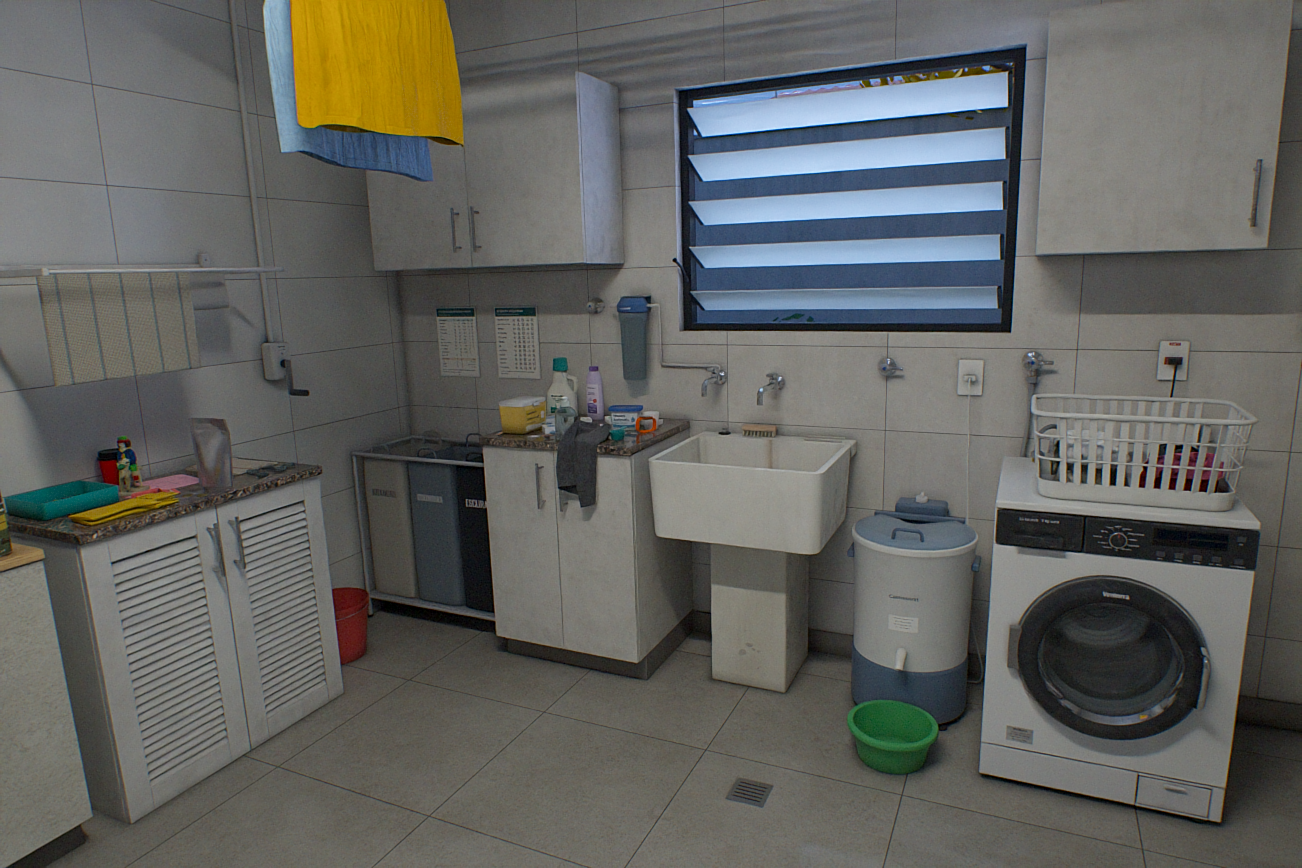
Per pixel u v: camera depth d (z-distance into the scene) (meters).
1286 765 2.369
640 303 3.104
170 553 2.322
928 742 2.357
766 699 2.841
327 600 2.865
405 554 3.499
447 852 2.120
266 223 3.055
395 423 3.750
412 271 3.669
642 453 2.849
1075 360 2.614
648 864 2.058
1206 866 1.984
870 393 2.912
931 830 2.151
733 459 3.076
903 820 2.194
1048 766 2.265
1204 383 2.476
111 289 2.212
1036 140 2.540
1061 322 2.610
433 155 3.118
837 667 3.055
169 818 2.279
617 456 2.786
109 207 2.529
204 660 2.442
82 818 2.125
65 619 2.186
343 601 3.352
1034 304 2.633
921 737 2.506
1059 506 2.121
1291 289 2.339
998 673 2.272
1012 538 2.183
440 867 2.066
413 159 2.010
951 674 2.590
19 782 1.982
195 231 2.797
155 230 2.668
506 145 2.976
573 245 2.939
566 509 2.918
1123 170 2.206
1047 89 2.245
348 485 3.510
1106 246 2.258
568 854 2.102
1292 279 2.334
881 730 2.584
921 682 2.575
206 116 2.806
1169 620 2.020
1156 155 2.168
